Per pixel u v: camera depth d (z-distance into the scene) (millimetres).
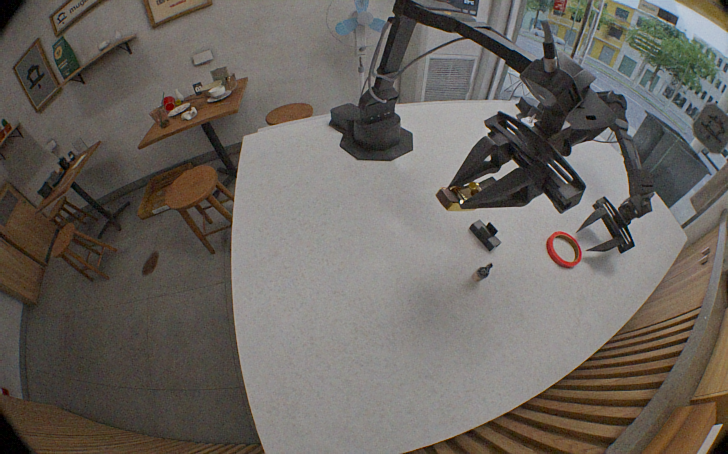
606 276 389
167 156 1518
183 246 1244
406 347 343
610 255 420
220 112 912
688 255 460
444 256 441
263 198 536
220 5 788
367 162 603
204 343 910
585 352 299
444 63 1336
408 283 410
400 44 368
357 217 498
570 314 351
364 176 572
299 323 368
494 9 1158
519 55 207
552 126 183
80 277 1037
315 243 462
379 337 354
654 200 537
